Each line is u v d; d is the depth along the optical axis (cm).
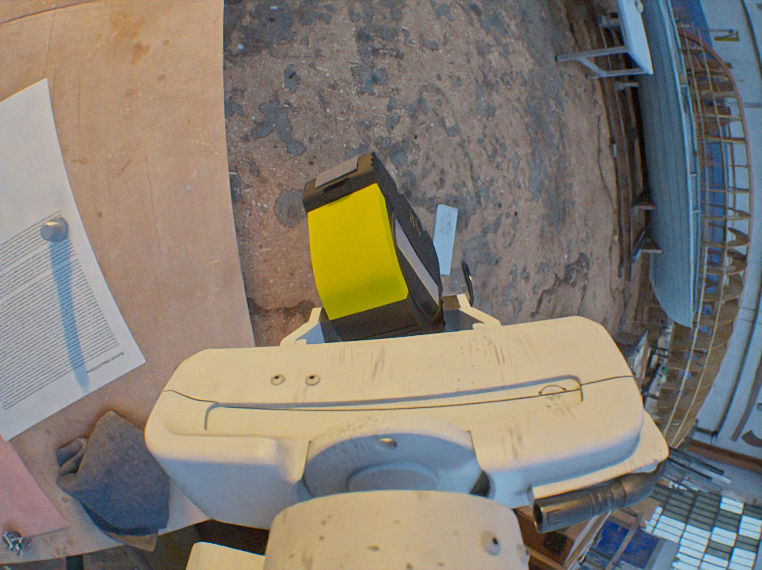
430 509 6.9
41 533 29.6
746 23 361.0
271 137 126.1
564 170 264.2
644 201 347.9
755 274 531.2
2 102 23.8
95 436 35.7
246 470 9.6
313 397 13.0
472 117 189.2
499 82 200.6
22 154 27.9
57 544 31.3
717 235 607.6
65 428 35.0
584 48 278.2
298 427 12.0
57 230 29.9
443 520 6.7
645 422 10.7
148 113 38.0
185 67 39.5
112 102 34.6
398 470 10.2
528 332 14.8
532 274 250.3
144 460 39.8
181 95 40.2
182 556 90.6
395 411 12.3
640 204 344.0
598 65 301.1
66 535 32.9
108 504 35.5
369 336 18.4
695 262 374.1
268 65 119.2
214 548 9.3
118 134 36.1
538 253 251.7
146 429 10.9
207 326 47.9
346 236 17.7
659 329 506.7
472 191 196.9
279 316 139.4
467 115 186.6
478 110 191.6
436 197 180.7
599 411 10.3
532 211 239.0
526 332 14.8
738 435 563.5
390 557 5.8
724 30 396.6
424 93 166.2
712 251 472.4
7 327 29.1
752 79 415.1
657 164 297.4
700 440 673.9
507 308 235.8
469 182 194.4
